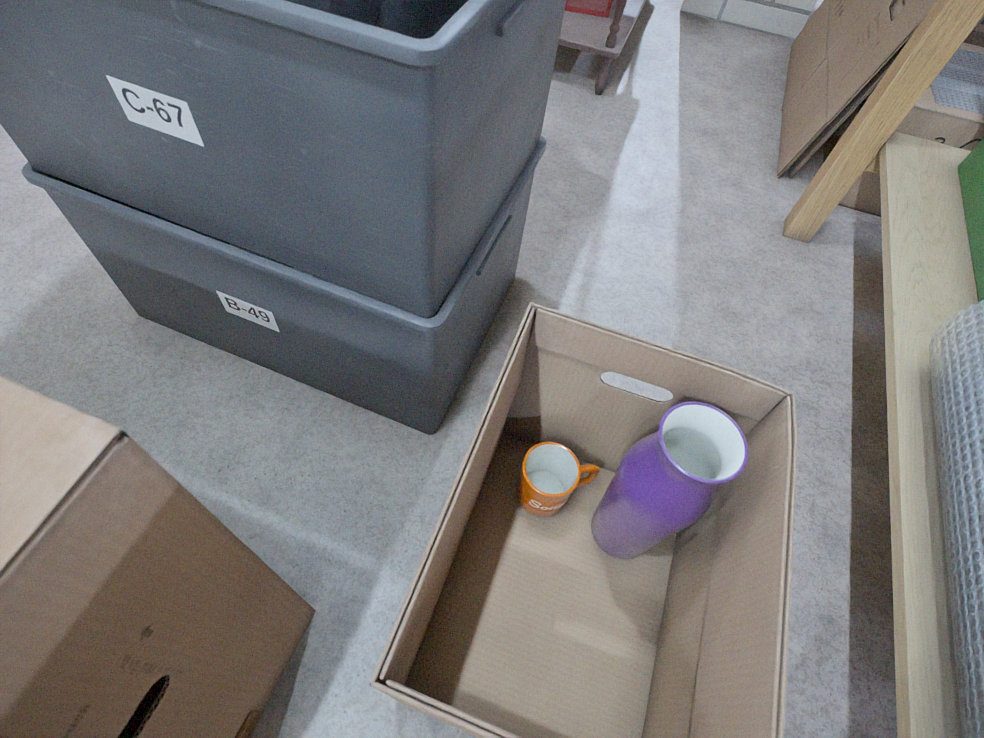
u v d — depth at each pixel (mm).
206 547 396
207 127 510
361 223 529
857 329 1047
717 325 1030
